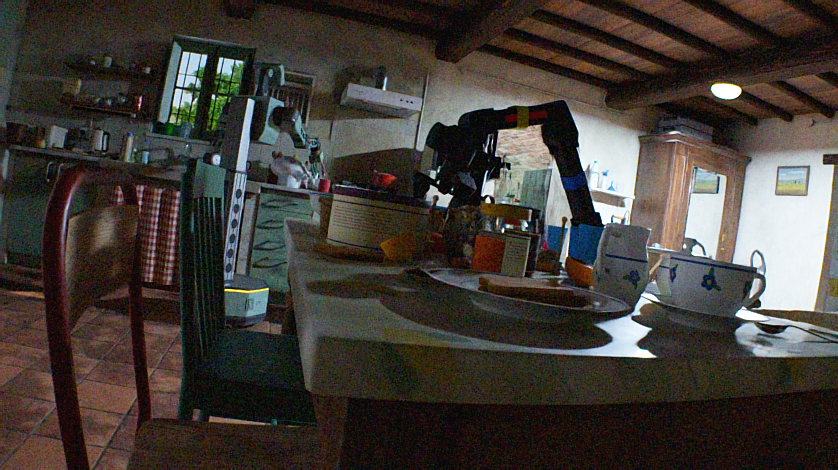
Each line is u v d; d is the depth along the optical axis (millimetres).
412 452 330
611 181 5074
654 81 4240
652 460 412
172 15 3815
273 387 976
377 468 324
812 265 4020
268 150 4125
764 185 4703
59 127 3371
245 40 4006
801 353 410
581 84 4900
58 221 383
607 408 391
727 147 4904
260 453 702
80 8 3581
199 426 740
